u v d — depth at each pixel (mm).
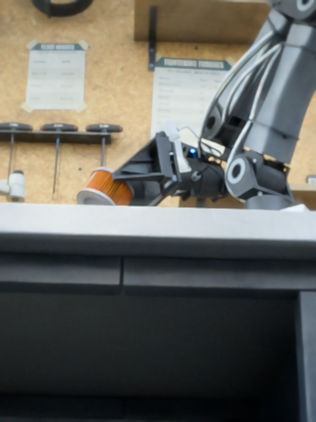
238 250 967
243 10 2006
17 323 1230
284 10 1149
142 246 960
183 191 1238
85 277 969
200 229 941
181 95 2045
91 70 2072
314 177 1845
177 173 1194
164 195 1226
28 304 1151
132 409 1644
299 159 1973
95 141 1960
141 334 1269
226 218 949
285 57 1136
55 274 969
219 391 1600
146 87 2054
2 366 1455
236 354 1363
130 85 2055
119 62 2087
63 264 975
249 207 1105
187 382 1538
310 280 978
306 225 948
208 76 2075
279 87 1129
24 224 935
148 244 954
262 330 1244
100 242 951
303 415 925
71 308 1163
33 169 1932
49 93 2032
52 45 2103
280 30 1169
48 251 977
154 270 976
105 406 1645
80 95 2033
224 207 1843
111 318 1201
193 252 974
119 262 980
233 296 996
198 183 1241
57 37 2117
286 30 1170
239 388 1576
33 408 1637
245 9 2003
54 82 2049
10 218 938
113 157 1955
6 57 2081
